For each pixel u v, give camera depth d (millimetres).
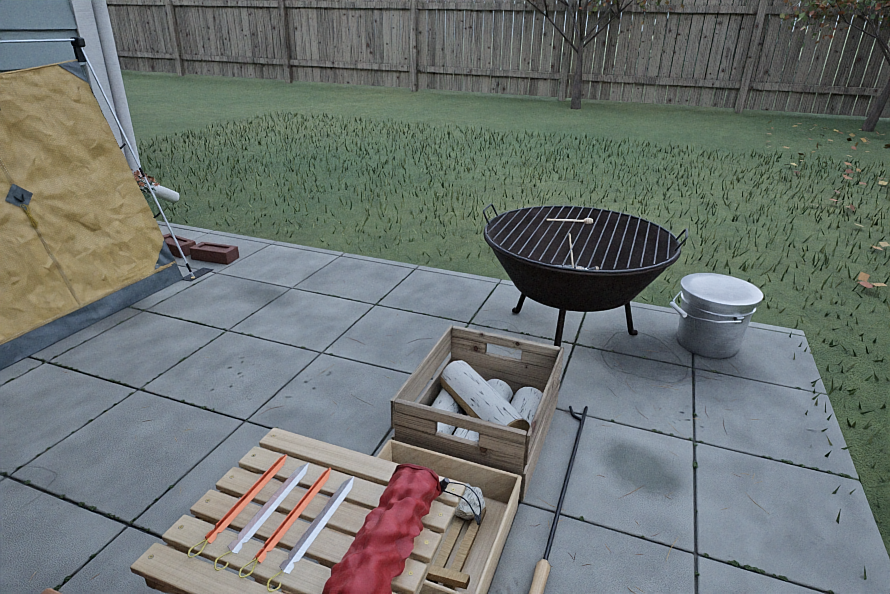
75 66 2199
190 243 2720
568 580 1178
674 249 1759
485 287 2467
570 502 1370
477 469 1339
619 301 1773
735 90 7676
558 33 8175
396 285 2464
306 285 2451
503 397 1637
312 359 1924
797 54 7275
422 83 9187
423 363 1549
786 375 1889
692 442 1580
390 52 9178
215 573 713
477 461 1368
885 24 6852
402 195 3669
